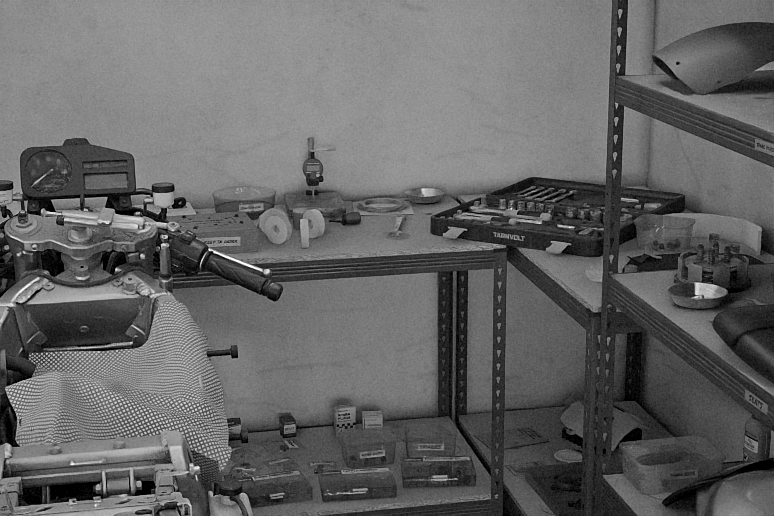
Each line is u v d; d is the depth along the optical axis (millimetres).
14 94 3955
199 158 4109
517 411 4493
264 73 4086
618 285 3020
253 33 4050
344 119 4170
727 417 3952
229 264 2667
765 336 2461
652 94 2775
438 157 4260
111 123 4031
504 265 3724
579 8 4233
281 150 4154
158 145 4075
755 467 3205
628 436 4168
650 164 4390
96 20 3950
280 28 4063
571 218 3841
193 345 2482
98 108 4013
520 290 4426
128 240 2621
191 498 2045
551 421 4409
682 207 4032
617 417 4174
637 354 4535
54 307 2595
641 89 2828
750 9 3667
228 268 2662
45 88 3968
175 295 4198
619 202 3073
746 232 3673
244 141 4124
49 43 3940
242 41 4050
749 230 3654
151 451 2021
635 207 3985
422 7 4133
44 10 3915
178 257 2657
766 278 3061
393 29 4132
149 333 2635
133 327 2664
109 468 2015
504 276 3732
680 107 2649
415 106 4205
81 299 2597
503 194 4139
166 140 4076
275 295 2648
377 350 4377
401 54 4156
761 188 3667
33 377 2254
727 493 2730
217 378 2462
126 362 2596
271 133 4135
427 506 3859
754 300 2848
